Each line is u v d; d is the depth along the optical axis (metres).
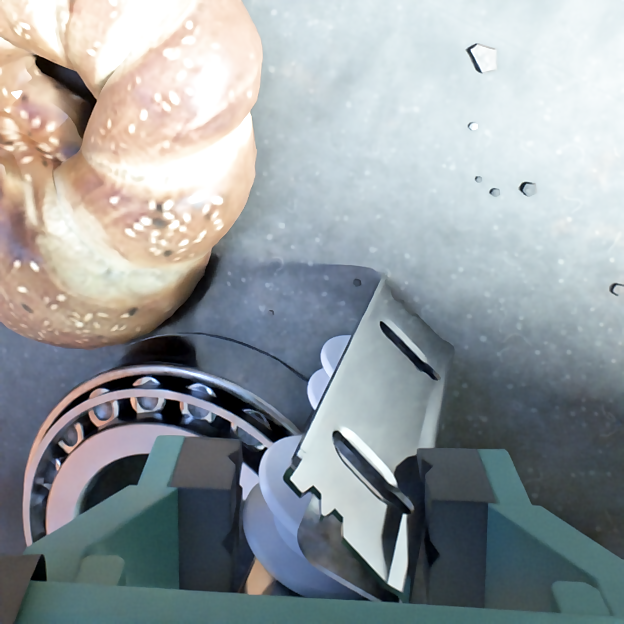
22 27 0.162
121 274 0.172
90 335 0.173
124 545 0.107
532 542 0.104
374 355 0.147
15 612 0.078
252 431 0.167
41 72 0.190
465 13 0.162
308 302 0.184
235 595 0.084
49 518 0.188
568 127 0.159
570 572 0.099
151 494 0.114
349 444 0.122
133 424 0.175
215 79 0.155
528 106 0.160
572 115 0.158
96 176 0.165
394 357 0.152
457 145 0.166
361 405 0.131
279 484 0.118
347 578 0.104
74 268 0.169
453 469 0.121
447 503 0.113
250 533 0.119
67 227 0.171
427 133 0.168
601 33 0.154
